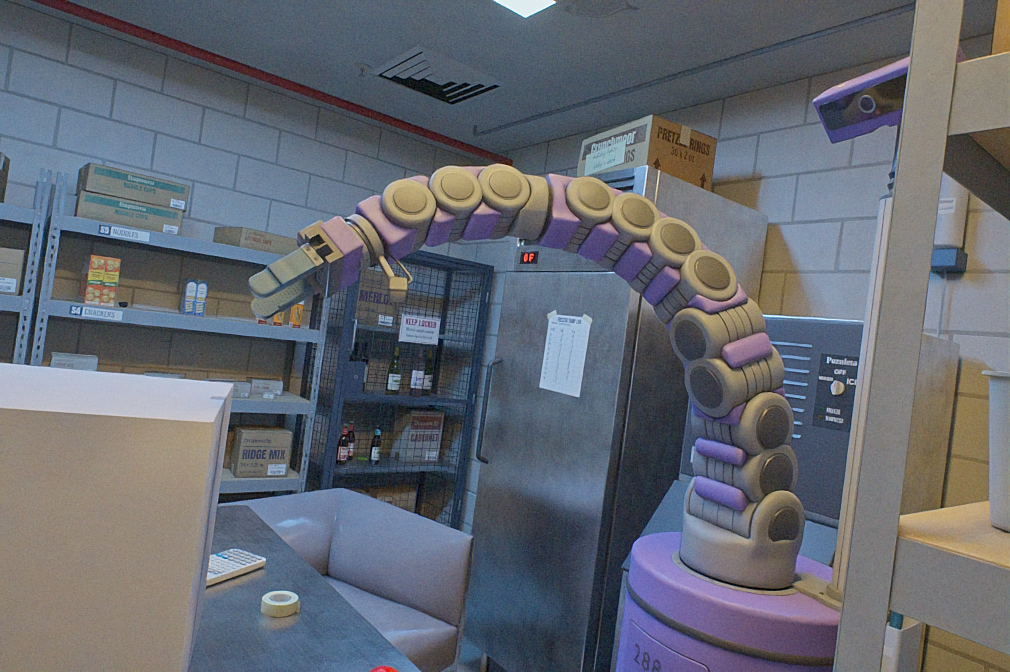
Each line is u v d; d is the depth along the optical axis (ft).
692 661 2.685
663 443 7.467
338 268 2.529
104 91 10.201
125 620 2.077
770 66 8.353
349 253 2.481
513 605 7.840
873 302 2.791
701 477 3.086
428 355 13.455
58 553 2.007
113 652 2.068
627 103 10.204
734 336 2.877
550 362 7.811
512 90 10.291
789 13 7.077
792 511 2.874
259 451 10.689
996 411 1.938
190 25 9.437
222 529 4.515
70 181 10.011
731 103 9.381
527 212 2.883
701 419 3.056
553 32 8.208
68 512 2.013
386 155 13.274
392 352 13.690
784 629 2.571
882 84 2.631
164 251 10.822
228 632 3.115
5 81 9.445
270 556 4.138
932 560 1.637
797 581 2.945
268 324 11.043
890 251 1.792
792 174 8.520
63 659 2.020
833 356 5.666
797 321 5.959
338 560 7.362
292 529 7.149
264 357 12.038
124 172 9.294
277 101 11.855
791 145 8.570
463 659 9.000
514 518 8.007
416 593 6.908
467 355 13.888
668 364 7.420
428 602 6.886
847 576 1.785
